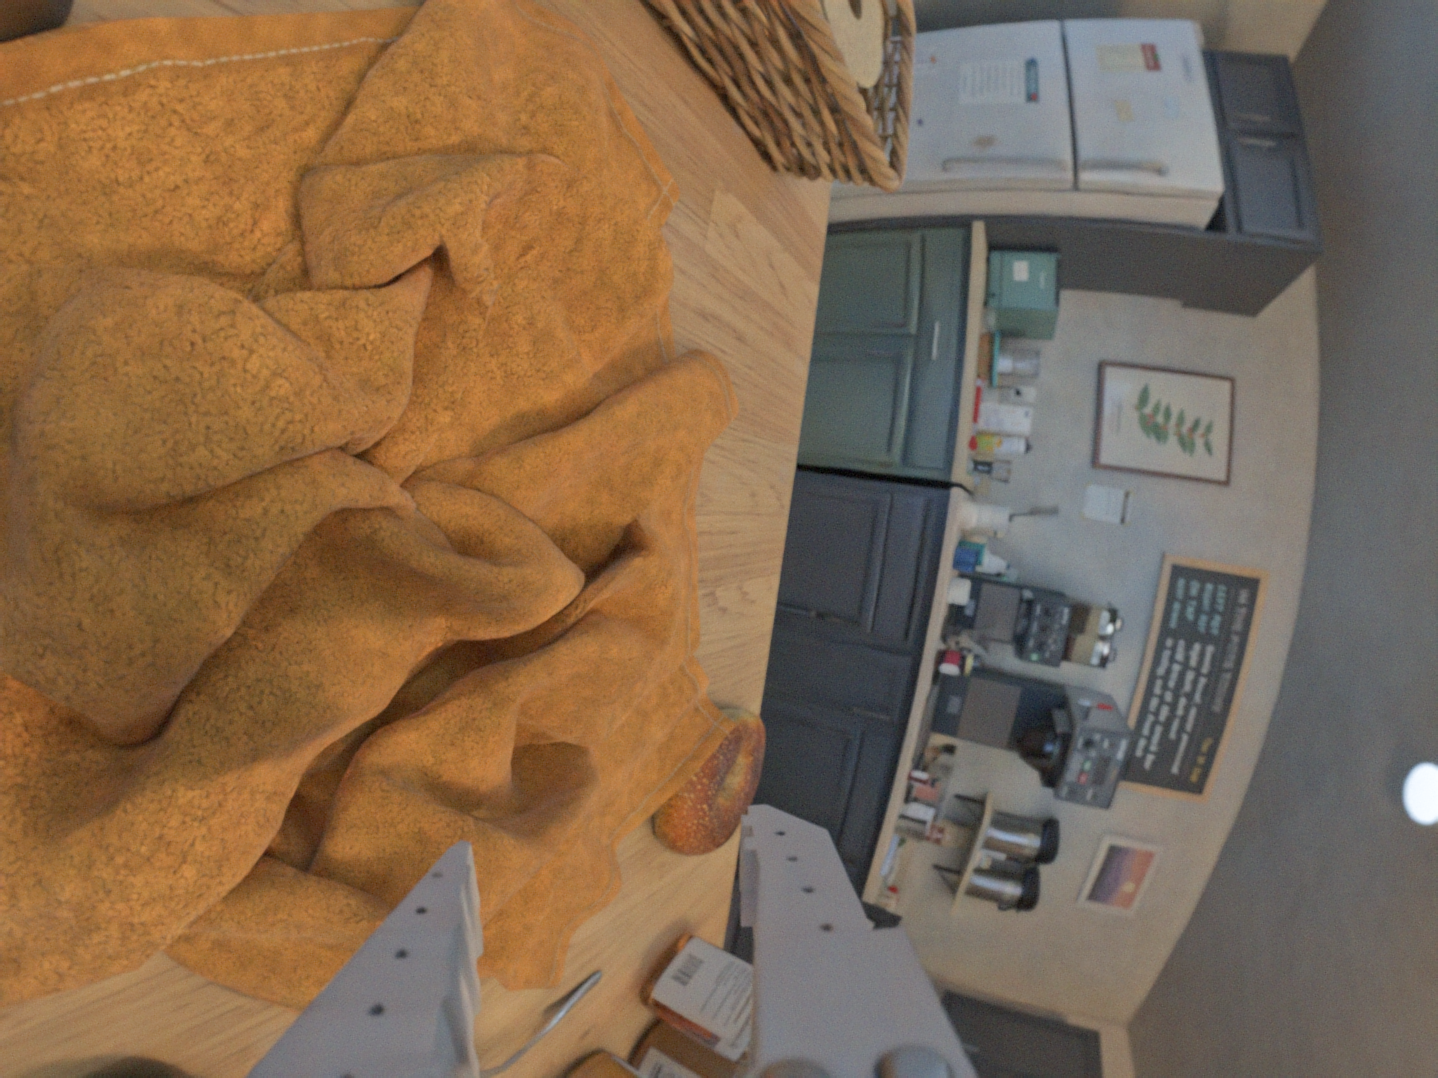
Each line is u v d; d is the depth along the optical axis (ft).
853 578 5.750
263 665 0.233
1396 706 2.707
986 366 5.264
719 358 0.831
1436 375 2.565
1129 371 5.917
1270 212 3.518
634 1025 0.859
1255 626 5.037
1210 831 5.135
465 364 0.345
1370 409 3.578
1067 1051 4.330
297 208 0.261
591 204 0.391
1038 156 4.040
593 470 0.546
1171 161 3.560
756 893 0.253
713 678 0.974
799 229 1.013
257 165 0.224
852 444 5.886
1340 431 4.166
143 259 0.179
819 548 5.945
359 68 0.260
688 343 0.750
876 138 0.676
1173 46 3.360
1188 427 5.547
